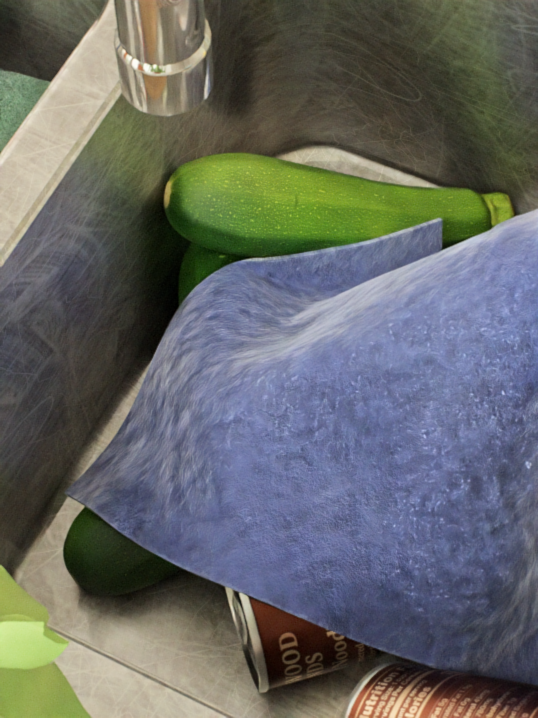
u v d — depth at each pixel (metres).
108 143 0.693
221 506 0.691
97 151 0.686
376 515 0.688
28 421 0.723
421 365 0.679
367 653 0.700
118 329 0.781
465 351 0.672
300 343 0.709
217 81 0.782
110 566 0.724
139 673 0.557
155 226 0.776
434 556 0.685
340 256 0.789
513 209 0.849
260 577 0.678
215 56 0.768
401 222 0.803
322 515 0.689
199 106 0.772
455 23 0.771
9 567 0.761
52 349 0.718
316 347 0.695
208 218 0.751
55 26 0.799
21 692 0.247
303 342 0.708
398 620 0.686
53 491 0.779
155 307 0.816
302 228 0.769
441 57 0.794
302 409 0.691
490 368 0.670
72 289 0.714
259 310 0.759
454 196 0.827
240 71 0.804
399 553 0.684
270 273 0.780
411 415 0.684
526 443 0.679
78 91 0.683
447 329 0.674
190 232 0.759
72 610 0.755
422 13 0.776
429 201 0.816
